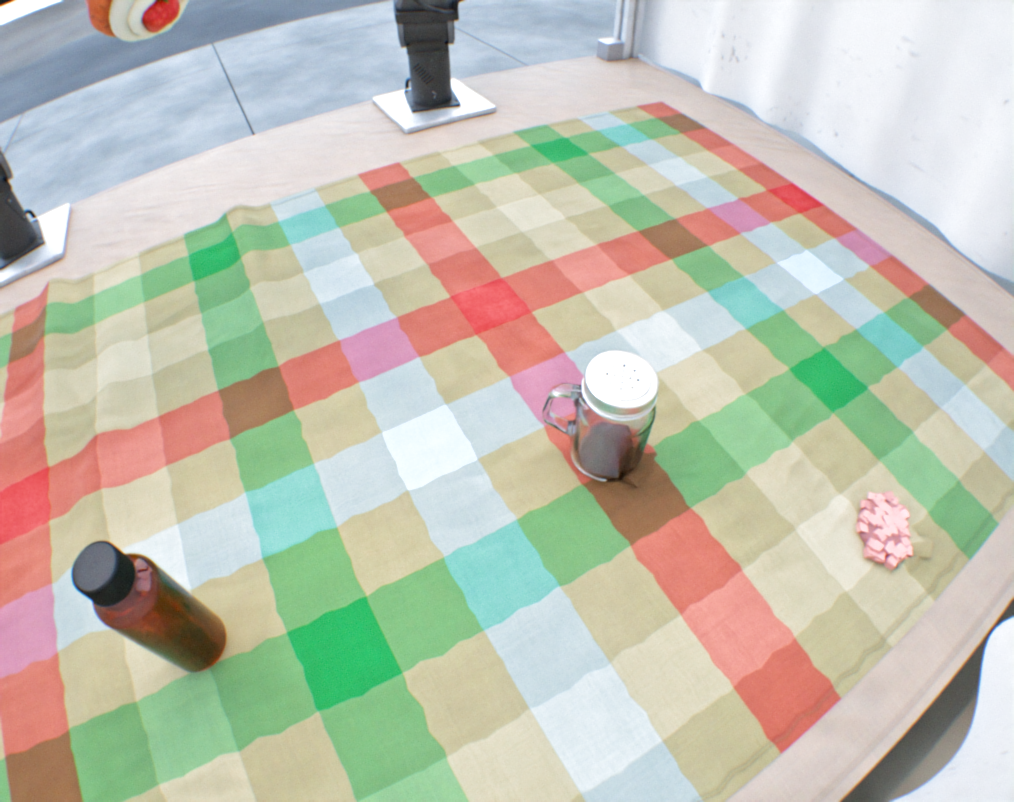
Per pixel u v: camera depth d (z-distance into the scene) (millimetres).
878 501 394
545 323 528
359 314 538
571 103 852
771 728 307
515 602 366
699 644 344
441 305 544
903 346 513
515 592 370
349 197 673
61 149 2527
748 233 626
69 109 2951
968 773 242
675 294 554
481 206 653
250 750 302
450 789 293
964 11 492
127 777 283
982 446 434
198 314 545
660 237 615
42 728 295
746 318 534
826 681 323
